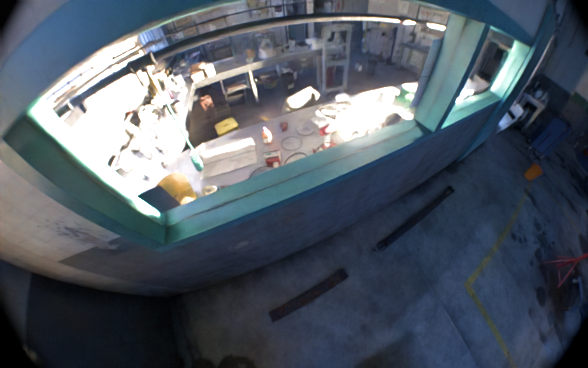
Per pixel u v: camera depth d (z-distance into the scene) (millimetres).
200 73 2529
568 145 2053
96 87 340
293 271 1541
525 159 2013
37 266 316
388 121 1423
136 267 684
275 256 1470
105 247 476
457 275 1264
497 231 1420
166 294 1264
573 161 1704
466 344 829
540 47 729
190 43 410
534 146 1998
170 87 2666
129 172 1317
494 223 1491
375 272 1451
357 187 1024
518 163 1983
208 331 1186
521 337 615
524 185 1701
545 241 1105
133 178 1260
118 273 656
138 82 2114
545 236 1142
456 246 1449
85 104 370
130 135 1700
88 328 475
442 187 1933
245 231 840
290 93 3601
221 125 2051
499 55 3697
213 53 4842
